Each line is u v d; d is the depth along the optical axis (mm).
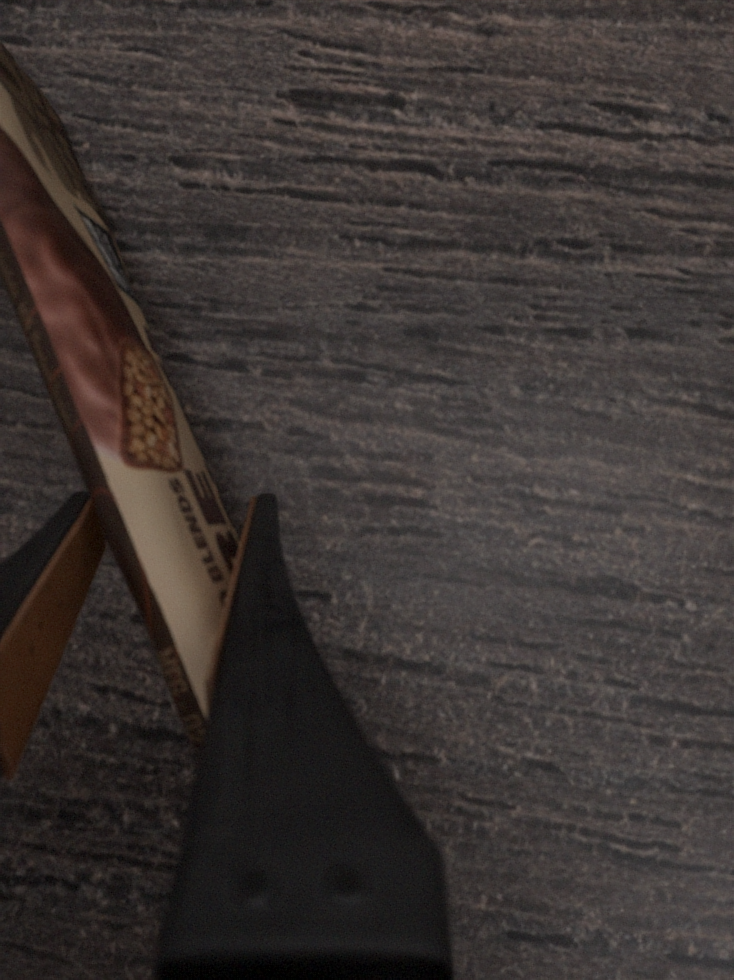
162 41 204
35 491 199
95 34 205
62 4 205
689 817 191
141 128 203
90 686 196
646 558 194
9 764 117
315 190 201
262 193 201
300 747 97
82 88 204
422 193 200
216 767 94
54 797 195
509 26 202
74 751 195
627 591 194
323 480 197
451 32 202
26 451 200
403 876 82
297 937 76
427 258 199
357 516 196
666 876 190
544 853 191
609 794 191
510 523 195
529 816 192
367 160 201
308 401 198
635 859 190
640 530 194
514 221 199
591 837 191
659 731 192
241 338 199
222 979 78
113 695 196
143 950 193
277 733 99
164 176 202
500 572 195
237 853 83
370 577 196
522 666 194
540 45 201
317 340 199
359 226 200
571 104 200
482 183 200
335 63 202
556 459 196
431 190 200
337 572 196
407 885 81
